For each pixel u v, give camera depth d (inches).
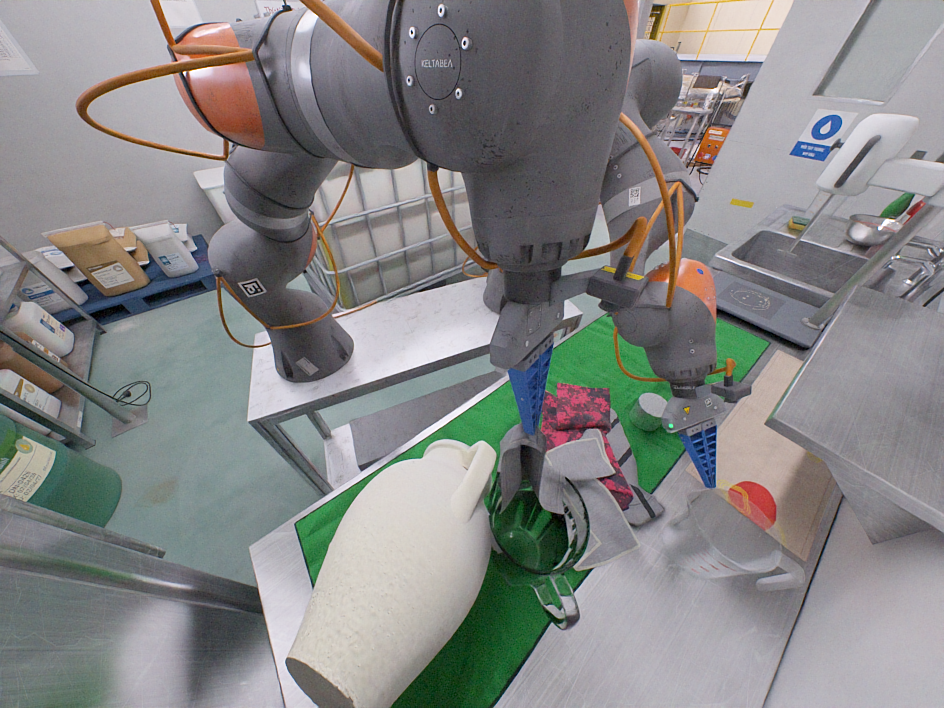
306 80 10.60
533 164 7.54
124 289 94.61
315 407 35.00
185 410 71.37
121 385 76.79
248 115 12.86
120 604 14.72
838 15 69.26
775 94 81.80
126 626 14.44
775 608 20.62
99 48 89.14
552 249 9.01
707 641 19.51
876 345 23.49
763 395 32.96
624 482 25.33
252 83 11.91
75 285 90.24
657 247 20.18
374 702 12.43
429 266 72.54
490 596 21.18
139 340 88.55
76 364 75.67
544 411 31.44
